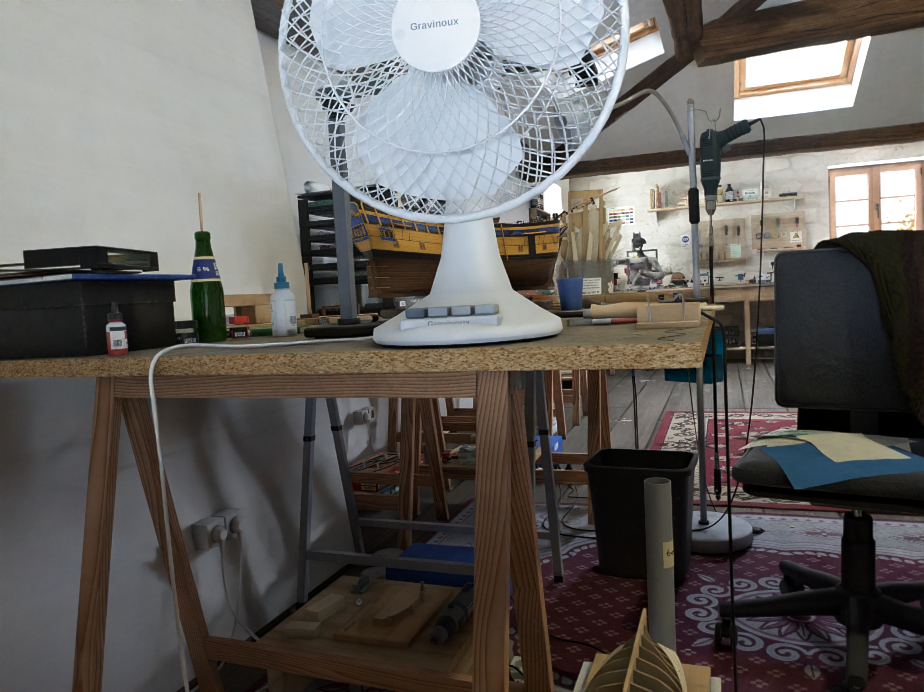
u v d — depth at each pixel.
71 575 1.343
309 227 2.507
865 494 1.311
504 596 0.905
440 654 1.360
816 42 3.978
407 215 0.861
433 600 1.579
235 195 2.027
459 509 2.693
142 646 1.463
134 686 1.427
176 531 1.313
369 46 0.870
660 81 4.694
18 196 1.380
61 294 1.002
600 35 3.812
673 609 1.310
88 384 1.456
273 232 2.170
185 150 1.861
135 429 1.257
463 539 2.373
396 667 1.227
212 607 1.665
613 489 1.952
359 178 3.338
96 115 1.599
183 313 1.749
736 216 7.372
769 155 5.413
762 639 1.593
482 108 0.853
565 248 2.328
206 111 1.970
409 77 0.832
